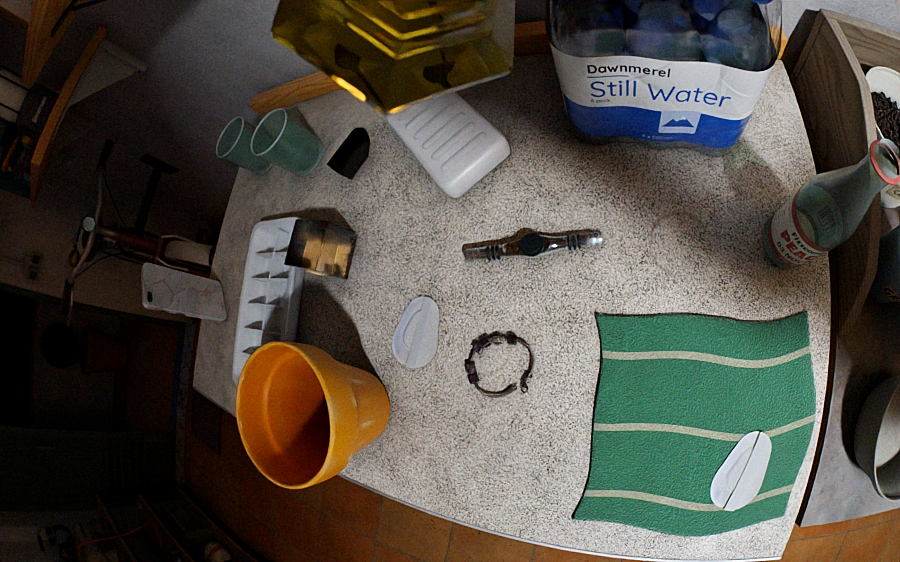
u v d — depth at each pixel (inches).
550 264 13.87
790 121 10.35
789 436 8.03
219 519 64.08
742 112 8.70
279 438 13.00
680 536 8.85
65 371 86.90
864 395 7.42
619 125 12.20
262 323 18.30
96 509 49.42
